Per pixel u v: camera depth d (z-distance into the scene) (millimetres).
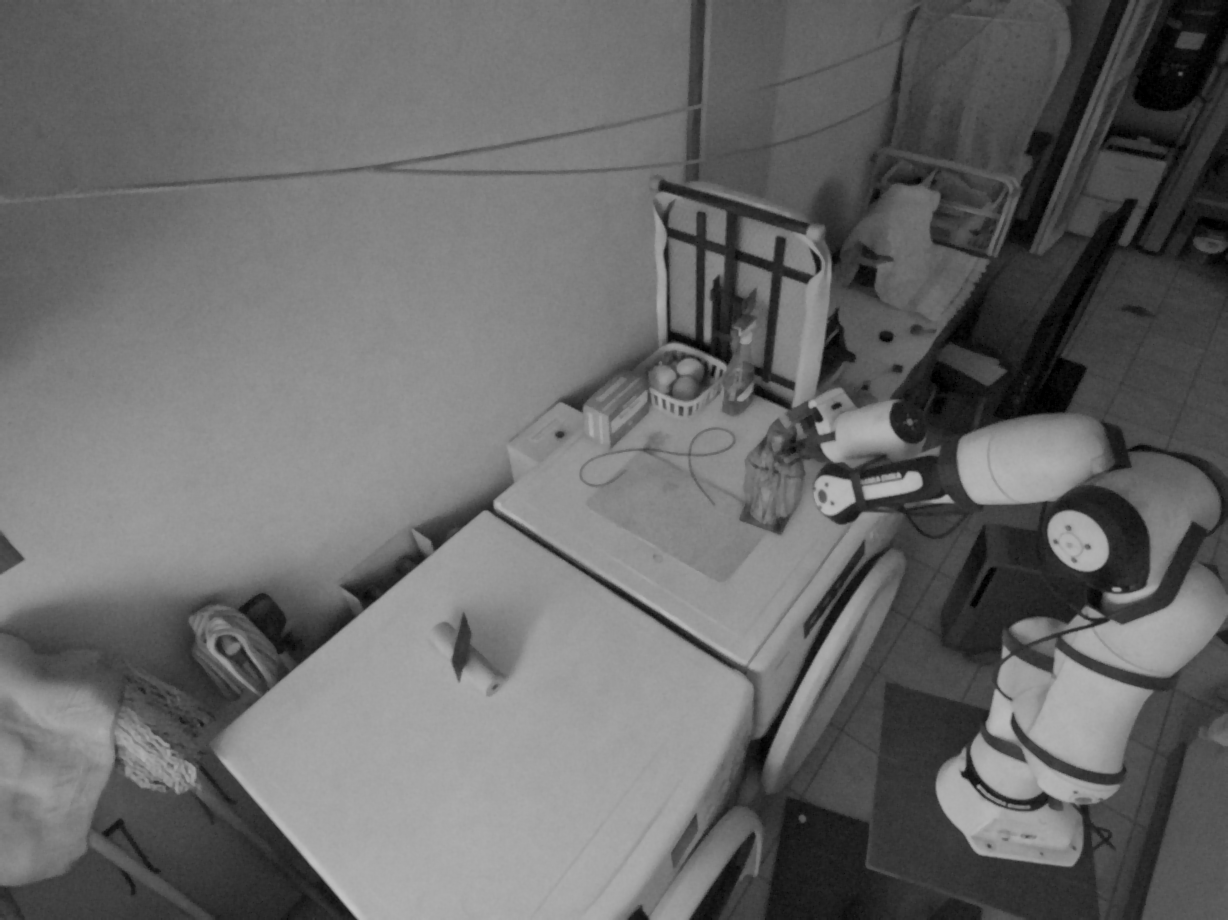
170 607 1269
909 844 1196
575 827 1162
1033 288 3915
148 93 923
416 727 1290
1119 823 2032
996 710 1082
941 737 1318
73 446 1032
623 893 1095
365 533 1573
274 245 1138
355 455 1456
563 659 1374
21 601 1066
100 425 1048
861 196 3056
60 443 1017
